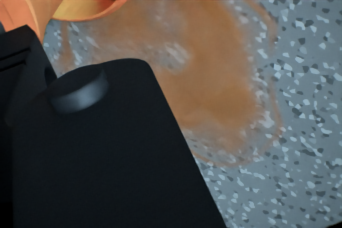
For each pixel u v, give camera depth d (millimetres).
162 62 301
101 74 65
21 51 102
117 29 300
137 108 60
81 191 53
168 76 303
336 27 249
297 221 324
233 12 266
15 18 204
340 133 279
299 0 250
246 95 289
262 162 310
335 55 257
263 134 299
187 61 292
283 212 325
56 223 50
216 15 270
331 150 287
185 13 277
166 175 50
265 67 276
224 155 319
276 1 254
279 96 282
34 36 105
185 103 309
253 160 312
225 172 326
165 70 302
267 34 265
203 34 279
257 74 280
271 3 256
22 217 53
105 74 66
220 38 276
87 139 59
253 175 318
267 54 271
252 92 286
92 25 306
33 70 100
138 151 54
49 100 65
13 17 203
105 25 302
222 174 328
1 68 98
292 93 278
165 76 304
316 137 286
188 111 311
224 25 271
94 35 310
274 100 284
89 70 67
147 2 282
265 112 291
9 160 74
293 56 266
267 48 270
